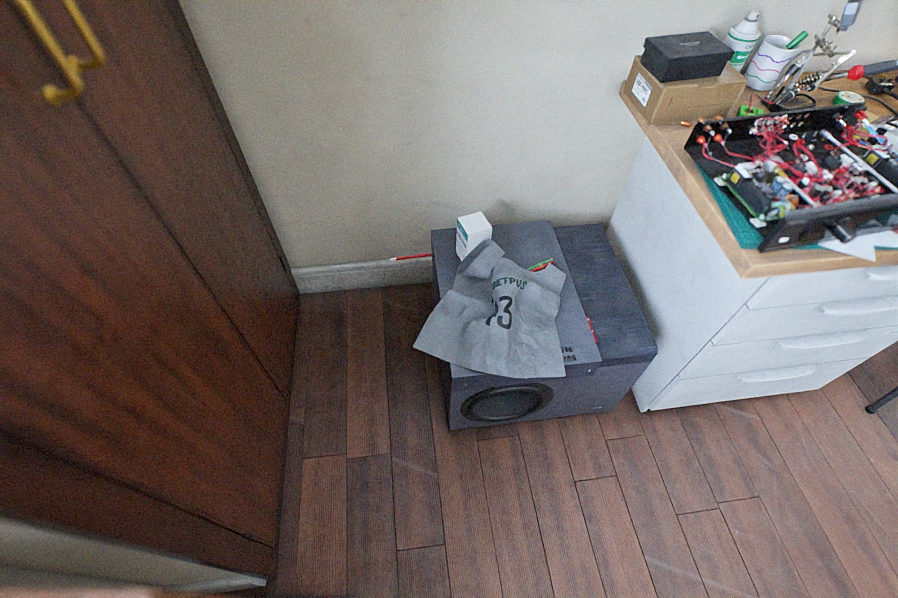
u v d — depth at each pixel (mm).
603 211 1501
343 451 1289
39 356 468
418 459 1280
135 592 325
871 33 1105
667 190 1126
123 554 643
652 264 1230
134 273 645
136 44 705
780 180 787
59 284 504
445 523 1181
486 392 1115
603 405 1312
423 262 1572
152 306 682
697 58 910
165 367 702
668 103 965
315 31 942
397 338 1519
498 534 1167
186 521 717
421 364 1462
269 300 1261
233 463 917
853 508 1218
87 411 528
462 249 1158
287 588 1086
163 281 720
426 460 1278
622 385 1205
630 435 1331
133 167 667
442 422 1347
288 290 1471
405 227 1444
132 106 679
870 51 1145
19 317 448
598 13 986
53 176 510
